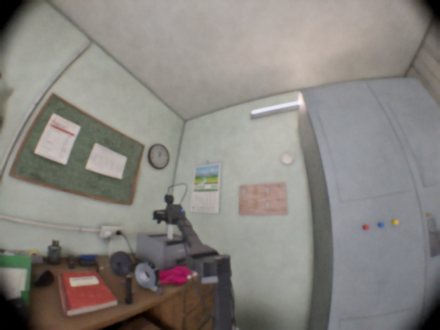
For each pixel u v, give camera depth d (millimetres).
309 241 811
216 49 966
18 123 342
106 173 871
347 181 478
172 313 575
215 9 665
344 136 542
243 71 1163
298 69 1065
